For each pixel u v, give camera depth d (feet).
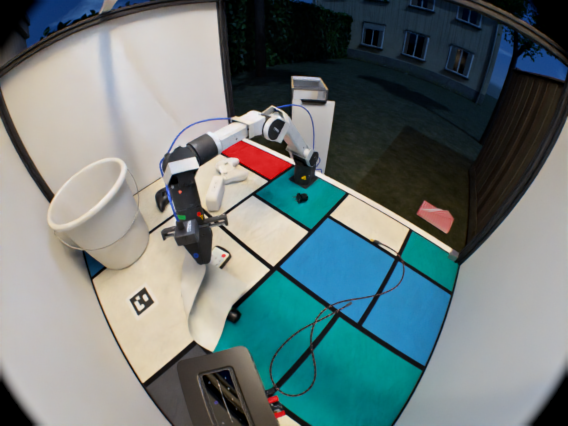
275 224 2.376
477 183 6.227
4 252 0.535
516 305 0.706
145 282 1.834
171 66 2.166
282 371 1.378
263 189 2.763
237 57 17.866
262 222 2.394
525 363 0.387
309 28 22.268
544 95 1.992
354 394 1.222
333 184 2.863
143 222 2.067
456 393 0.722
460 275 1.798
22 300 0.539
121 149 2.248
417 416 0.863
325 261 2.064
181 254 2.084
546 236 0.652
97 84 1.565
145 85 2.055
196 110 2.863
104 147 2.037
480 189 5.720
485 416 0.385
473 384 0.648
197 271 1.655
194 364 1.199
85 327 1.073
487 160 5.812
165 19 1.684
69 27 0.856
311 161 2.496
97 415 0.498
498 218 1.375
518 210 1.117
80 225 1.264
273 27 18.507
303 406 1.181
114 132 2.056
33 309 0.602
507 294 0.853
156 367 1.303
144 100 2.160
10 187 0.805
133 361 1.296
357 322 1.639
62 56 1.031
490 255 1.347
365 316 1.671
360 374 1.331
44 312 0.695
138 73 1.891
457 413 0.577
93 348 0.979
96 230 1.405
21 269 0.658
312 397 1.229
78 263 1.686
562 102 0.469
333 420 1.089
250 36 17.085
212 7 1.983
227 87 2.937
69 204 1.578
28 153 1.197
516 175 3.284
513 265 0.930
